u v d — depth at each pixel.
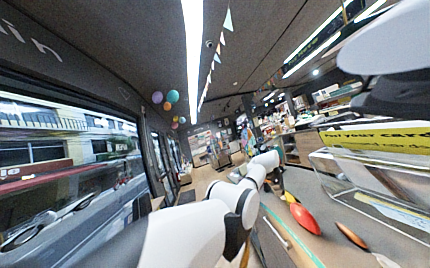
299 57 2.177
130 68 1.491
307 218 0.358
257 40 1.849
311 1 1.701
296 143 2.008
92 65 1.263
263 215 0.600
